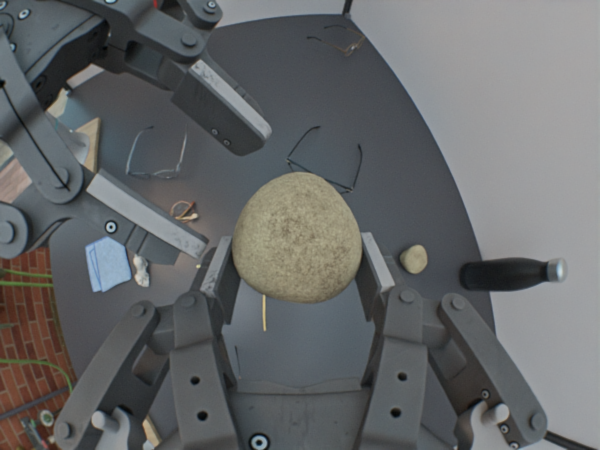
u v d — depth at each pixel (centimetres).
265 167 47.1
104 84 50.2
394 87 55.2
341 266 8.2
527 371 30.7
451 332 5.8
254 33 56.7
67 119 47.1
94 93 49.4
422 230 46.9
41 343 70.5
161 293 40.5
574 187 19.3
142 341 5.7
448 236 47.1
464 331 5.4
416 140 51.7
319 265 7.9
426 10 33.8
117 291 39.6
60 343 85.8
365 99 53.1
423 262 40.1
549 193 25.0
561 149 20.1
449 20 30.1
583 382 13.6
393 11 43.2
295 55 55.1
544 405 22.3
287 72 53.3
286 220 7.8
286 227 7.8
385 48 54.8
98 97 49.1
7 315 52.8
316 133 49.7
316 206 8.1
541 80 18.7
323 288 8.4
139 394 5.1
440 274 45.1
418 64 46.2
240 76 52.1
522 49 19.1
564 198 21.9
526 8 13.0
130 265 41.0
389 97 54.1
